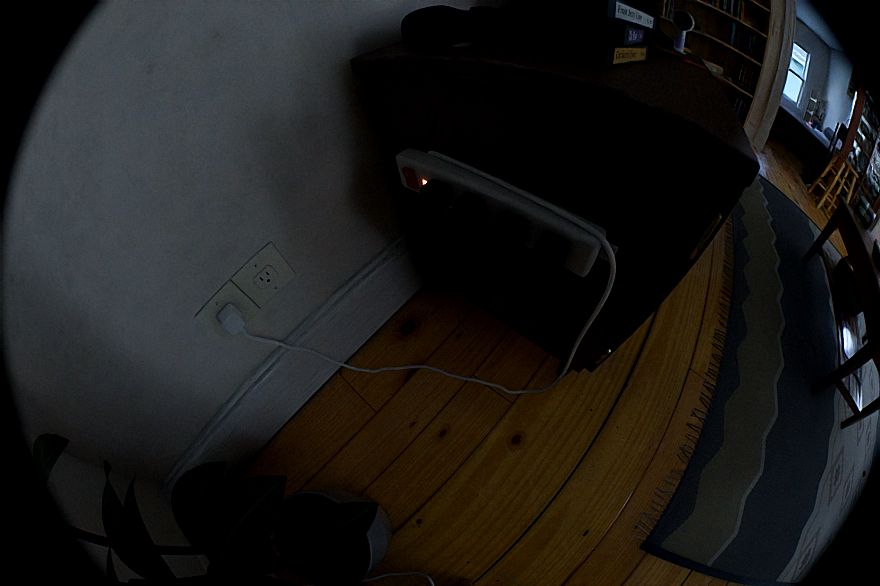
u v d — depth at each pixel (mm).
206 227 269
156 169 176
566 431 514
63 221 77
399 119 331
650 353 581
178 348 289
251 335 383
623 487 423
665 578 254
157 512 204
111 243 155
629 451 465
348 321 580
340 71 296
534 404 555
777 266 654
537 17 177
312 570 261
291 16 192
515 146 255
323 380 606
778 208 852
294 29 208
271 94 247
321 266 470
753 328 549
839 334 298
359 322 612
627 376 560
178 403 308
